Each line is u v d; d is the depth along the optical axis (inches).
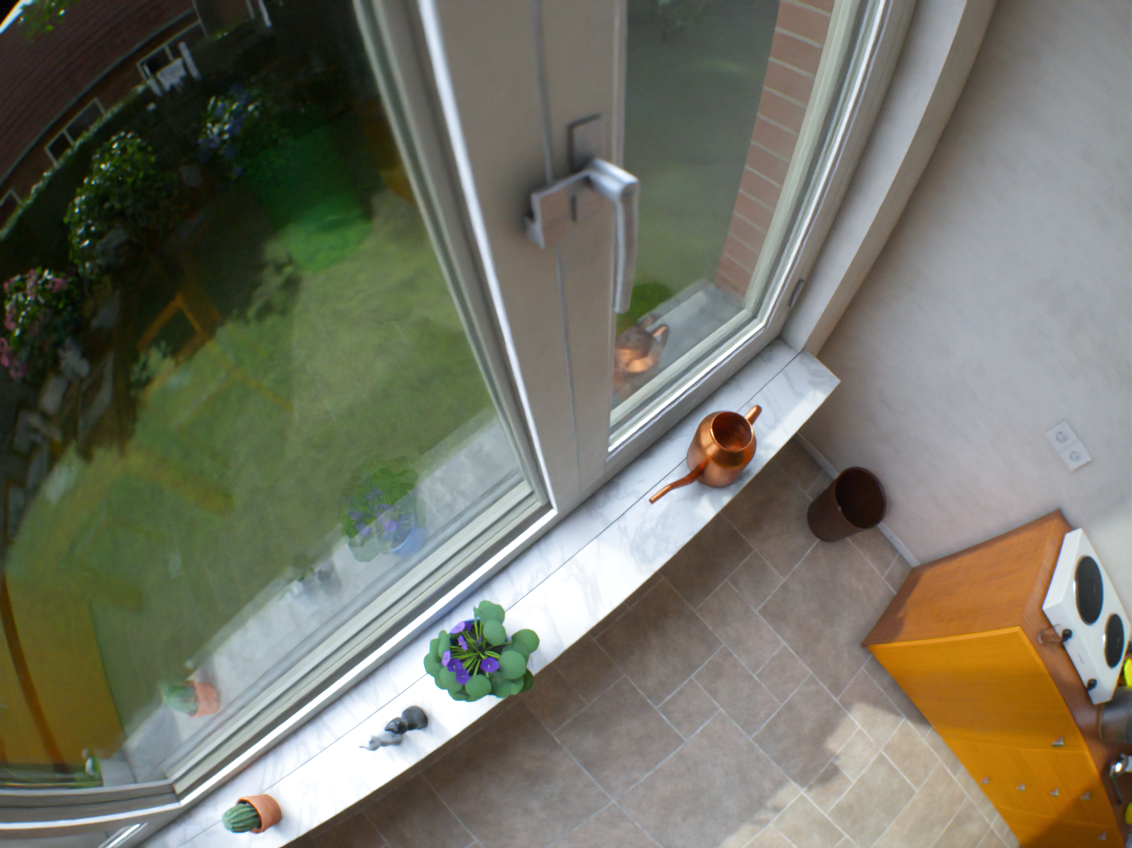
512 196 9.72
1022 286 23.77
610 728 52.36
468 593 31.92
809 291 34.29
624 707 53.45
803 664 54.13
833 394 54.91
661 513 34.50
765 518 62.96
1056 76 9.17
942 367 37.11
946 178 24.35
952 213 26.08
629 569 32.87
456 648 28.29
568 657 56.44
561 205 9.93
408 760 27.23
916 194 28.04
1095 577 22.65
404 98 6.90
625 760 50.45
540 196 9.30
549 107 8.18
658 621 57.93
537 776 49.84
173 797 21.10
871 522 53.66
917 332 37.65
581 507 34.92
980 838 35.89
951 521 46.75
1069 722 20.11
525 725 52.80
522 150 8.77
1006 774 31.90
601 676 55.27
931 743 46.22
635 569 32.85
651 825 46.32
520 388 17.32
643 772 49.63
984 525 41.47
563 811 47.67
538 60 7.07
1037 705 24.49
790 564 60.01
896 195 24.38
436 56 5.82
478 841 45.69
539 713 53.45
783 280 30.34
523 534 31.96
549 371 17.32
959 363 34.81
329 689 27.38
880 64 13.84
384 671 30.05
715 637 56.62
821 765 47.71
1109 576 24.05
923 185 26.80
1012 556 33.59
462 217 10.41
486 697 29.34
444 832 46.09
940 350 36.20
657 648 56.47
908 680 46.11
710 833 45.16
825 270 31.34
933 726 45.23
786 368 39.55
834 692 51.97
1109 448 21.09
